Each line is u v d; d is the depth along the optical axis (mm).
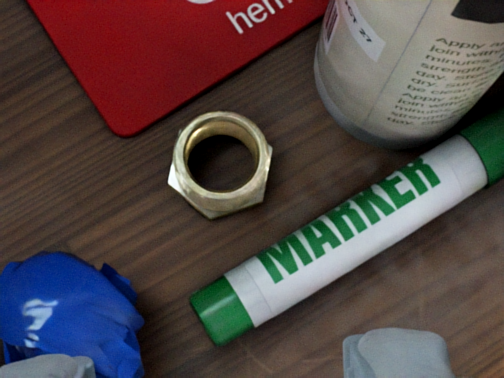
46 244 306
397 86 259
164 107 313
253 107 316
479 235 307
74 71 315
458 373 297
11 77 318
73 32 318
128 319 278
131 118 312
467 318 301
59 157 312
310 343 299
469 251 306
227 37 318
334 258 288
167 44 318
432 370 126
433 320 301
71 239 306
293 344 299
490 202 309
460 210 309
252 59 317
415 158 313
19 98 316
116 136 314
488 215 308
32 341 271
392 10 224
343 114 303
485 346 299
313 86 318
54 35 318
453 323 301
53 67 319
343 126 313
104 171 311
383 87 265
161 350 299
